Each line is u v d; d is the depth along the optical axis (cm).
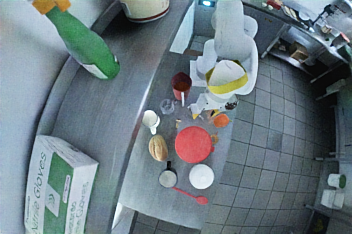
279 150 145.0
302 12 99.3
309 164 132.7
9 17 6.9
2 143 10.1
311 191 119.3
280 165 139.2
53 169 12.4
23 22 9.2
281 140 148.4
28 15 9.4
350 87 81.3
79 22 11.8
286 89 168.0
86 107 21.6
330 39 92.4
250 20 31.0
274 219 117.3
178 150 57.8
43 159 12.8
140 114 21.4
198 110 39.5
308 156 136.4
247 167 143.6
